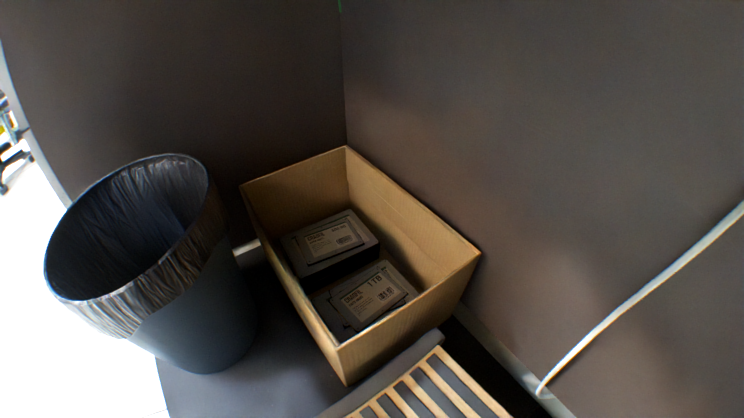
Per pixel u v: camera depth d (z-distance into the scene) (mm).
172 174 345
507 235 294
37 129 220
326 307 425
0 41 120
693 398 99
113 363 347
